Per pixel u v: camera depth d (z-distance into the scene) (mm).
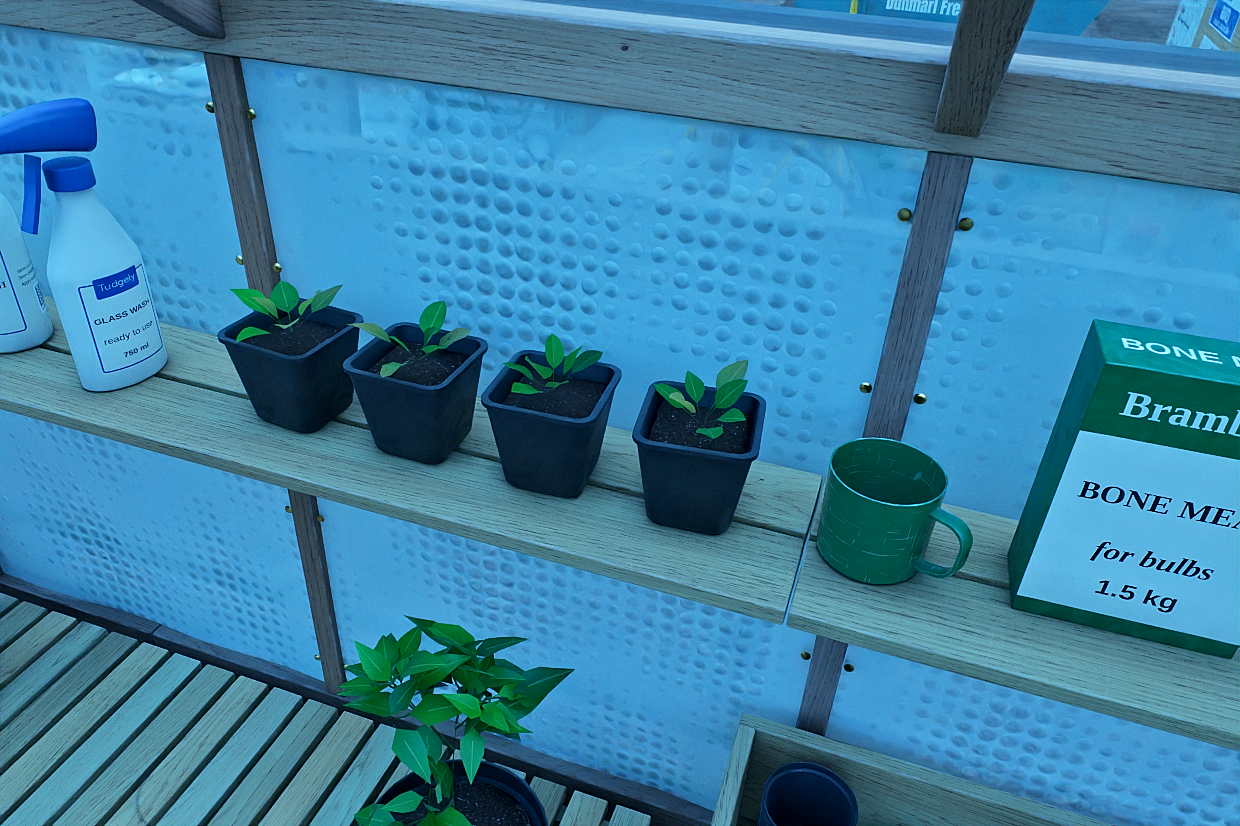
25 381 885
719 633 968
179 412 852
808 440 818
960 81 531
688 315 796
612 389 745
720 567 705
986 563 722
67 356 928
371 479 779
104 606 1382
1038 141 619
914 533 666
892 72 628
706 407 750
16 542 1363
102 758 1147
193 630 1325
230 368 921
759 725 949
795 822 944
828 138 680
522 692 790
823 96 651
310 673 1280
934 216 669
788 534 752
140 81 865
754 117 674
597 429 748
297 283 925
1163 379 561
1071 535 634
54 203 984
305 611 1204
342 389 842
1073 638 658
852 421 793
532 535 727
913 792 915
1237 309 644
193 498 1166
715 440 705
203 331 997
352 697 1260
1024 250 671
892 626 660
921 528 666
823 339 765
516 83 723
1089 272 665
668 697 1053
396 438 788
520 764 1194
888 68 628
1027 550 664
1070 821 871
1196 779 857
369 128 806
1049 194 646
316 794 1118
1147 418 576
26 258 908
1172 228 632
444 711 783
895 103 637
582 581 997
